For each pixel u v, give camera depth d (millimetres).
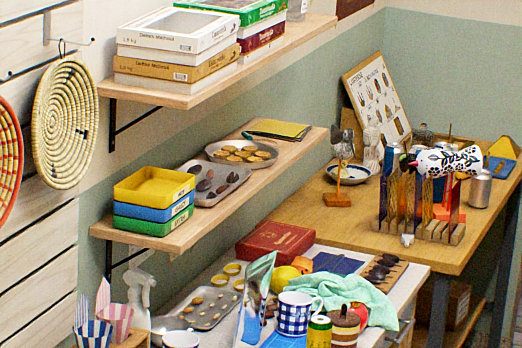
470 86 4931
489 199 4317
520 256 5051
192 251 3537
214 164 3302
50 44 2571
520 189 4901
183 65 2771
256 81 3769
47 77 2498
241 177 3278
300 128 3675
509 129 4924
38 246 2672
